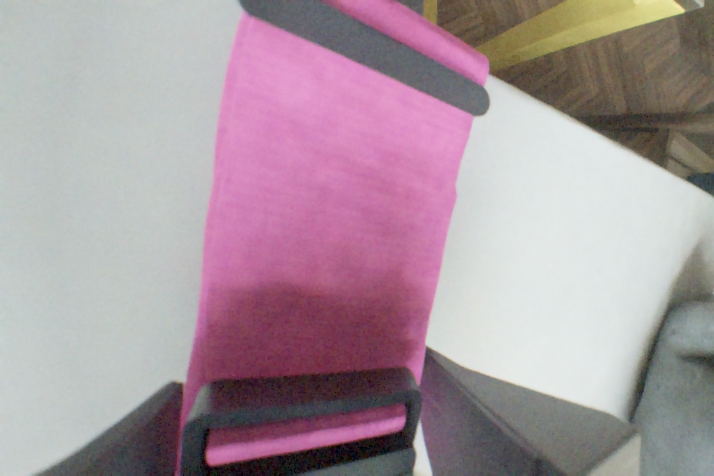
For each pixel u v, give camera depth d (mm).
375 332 77
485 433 63
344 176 66
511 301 132
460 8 839
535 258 137
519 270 132
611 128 1051
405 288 80
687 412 183
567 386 170
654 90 1519
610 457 52
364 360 76
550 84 1095
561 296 153
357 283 72
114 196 53
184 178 61
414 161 76
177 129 58
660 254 212
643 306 210
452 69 80
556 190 138
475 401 67
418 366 86
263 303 60
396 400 69
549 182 134
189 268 64
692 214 235
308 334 66
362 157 68
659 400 197
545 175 132
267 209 58
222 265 54
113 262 54
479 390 71
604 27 268
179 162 60
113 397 56
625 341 203
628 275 190
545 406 66
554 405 67
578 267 157
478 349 125
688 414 182
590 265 164
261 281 59
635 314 205
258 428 52
